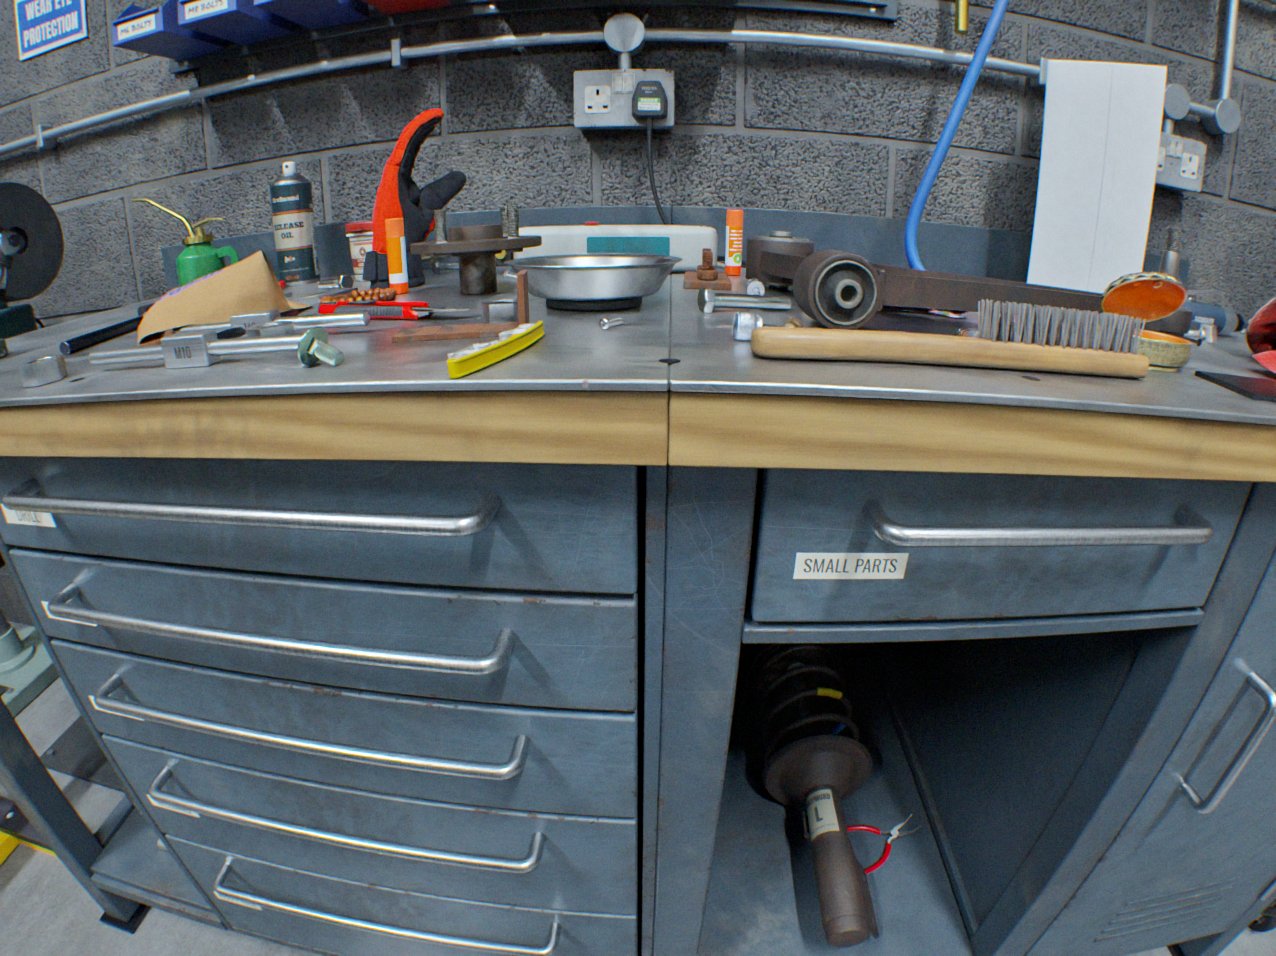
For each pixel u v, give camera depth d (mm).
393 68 837
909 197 883
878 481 341
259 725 460
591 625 391
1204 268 870
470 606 391
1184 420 287
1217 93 745
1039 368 332
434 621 398
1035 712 623
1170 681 399
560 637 397
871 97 826
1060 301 415
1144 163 637
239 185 915
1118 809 462
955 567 361
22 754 598
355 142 887
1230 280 871
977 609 374
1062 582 363
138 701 468
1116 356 328
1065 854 498
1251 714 412
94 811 913
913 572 364
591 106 822
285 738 415
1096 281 731
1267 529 338
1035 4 734
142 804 551
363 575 387
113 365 388
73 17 773
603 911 540
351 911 588
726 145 872
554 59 830
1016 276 898
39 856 798
